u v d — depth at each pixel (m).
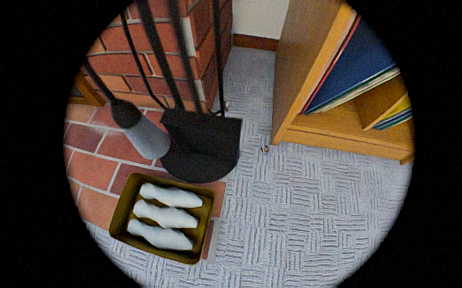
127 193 0.342
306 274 0.320
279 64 0.533
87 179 0.386
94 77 0.152
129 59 0.335
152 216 0.328
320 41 0.201
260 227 0.369
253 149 0.466
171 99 0.456
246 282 0.310
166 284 0.295
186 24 0.262
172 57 0.324
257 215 0.382
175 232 0.320
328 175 0.439
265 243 0.352
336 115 0.432
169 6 0.084
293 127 0.414
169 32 0.271
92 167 0.404
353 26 0.205
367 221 0.379
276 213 0.386
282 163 0.450
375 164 0.463
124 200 0.333
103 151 0.429
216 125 0.200
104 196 0.370
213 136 0.263
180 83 0.393
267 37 0.661
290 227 0.371
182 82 0.389
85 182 0.381
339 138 0.419
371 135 0.407
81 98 0.470
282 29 0.564
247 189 0.410
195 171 0.406
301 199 0.405
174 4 0.084
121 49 0.310
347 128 0.412
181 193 0.360
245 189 0.410
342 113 0.437
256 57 0.679
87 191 0.370
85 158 0.414
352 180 0.435
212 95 0.499
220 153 0.329
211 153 0.337
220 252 0.338
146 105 0.501
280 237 0.359
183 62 0.123
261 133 0.494
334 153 0.474
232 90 0.574
